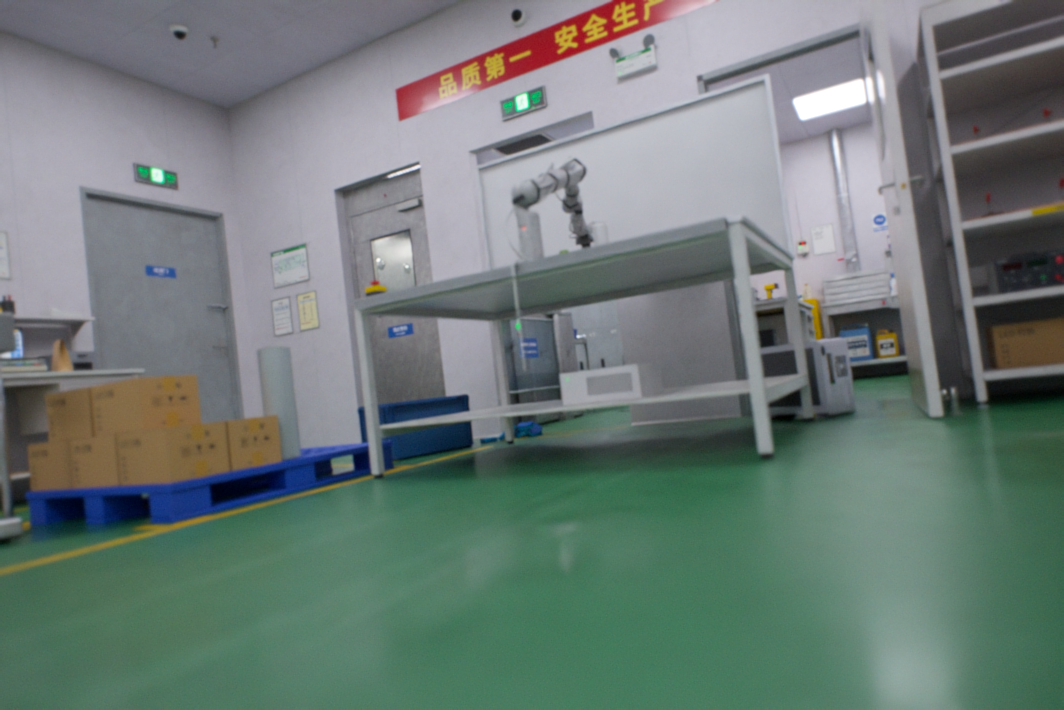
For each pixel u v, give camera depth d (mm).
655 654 786
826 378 3313
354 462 3338
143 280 5320
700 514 1499
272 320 5929
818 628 804
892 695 631
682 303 4173
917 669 675
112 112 5218
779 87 5934
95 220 5053
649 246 2339
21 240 4555
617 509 1667
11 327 2547
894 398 3974
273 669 884
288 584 1319
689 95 4125
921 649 718
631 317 4334
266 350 2901
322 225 5618
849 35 3727
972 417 2637
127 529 2359
